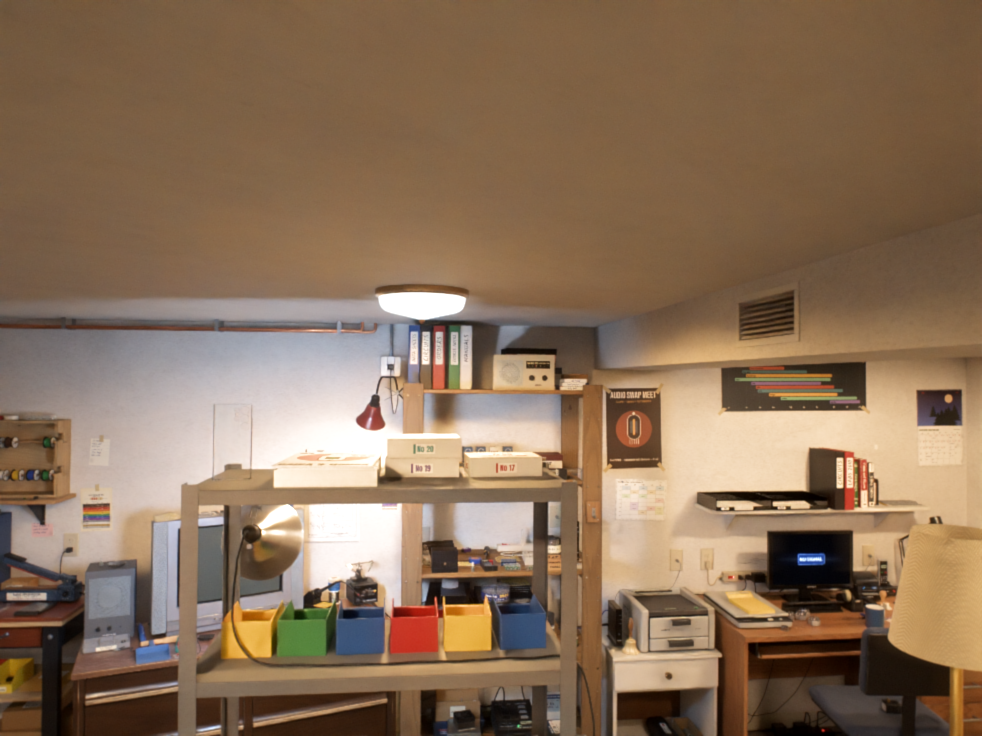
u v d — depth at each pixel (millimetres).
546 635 1649
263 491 1396
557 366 3658
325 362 3530
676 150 866
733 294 2075
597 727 3122
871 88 677
